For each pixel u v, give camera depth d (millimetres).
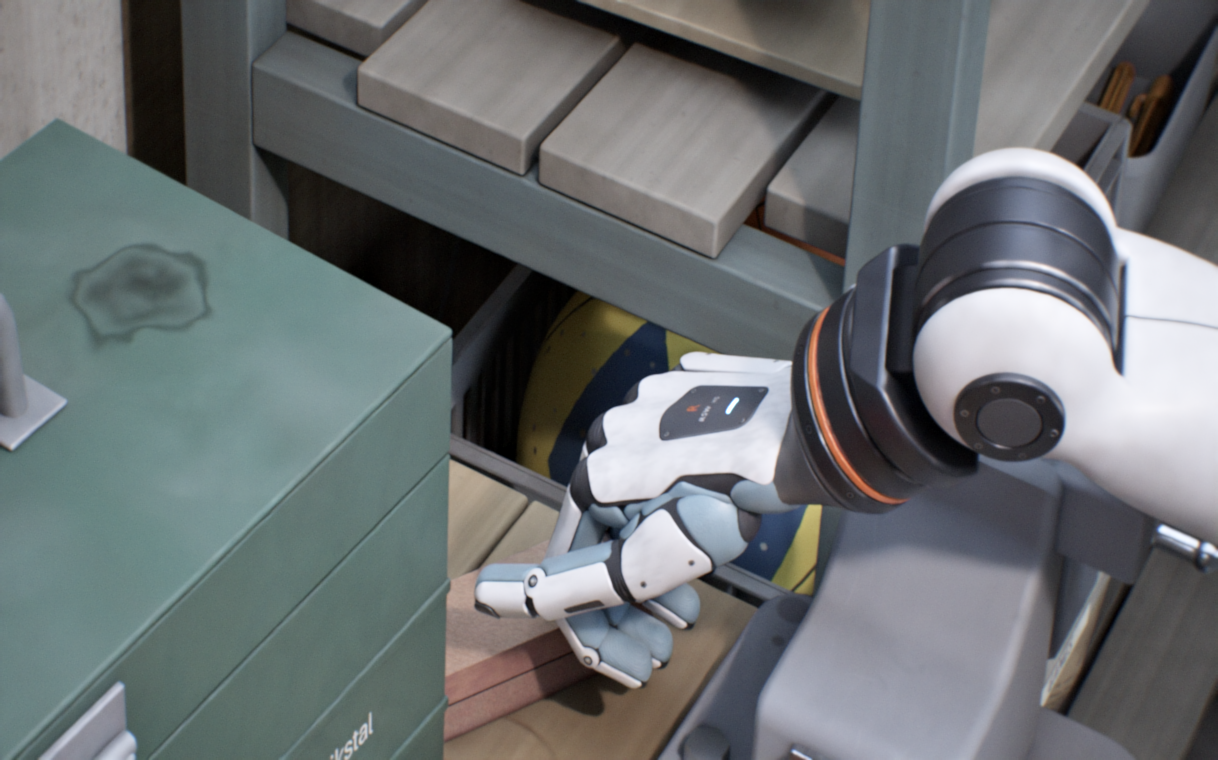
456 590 1092
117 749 838
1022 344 872
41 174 1018
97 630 845
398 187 1375
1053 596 1025
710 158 1315
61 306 961
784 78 1369
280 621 920
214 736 901
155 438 912
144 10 1506
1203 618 2367
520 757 1070
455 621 1079
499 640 1072
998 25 1415
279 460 907
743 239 1304
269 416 923
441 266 1916
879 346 922
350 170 1388
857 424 928
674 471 980
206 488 895
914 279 932
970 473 932
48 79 1303
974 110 1215
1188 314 905
